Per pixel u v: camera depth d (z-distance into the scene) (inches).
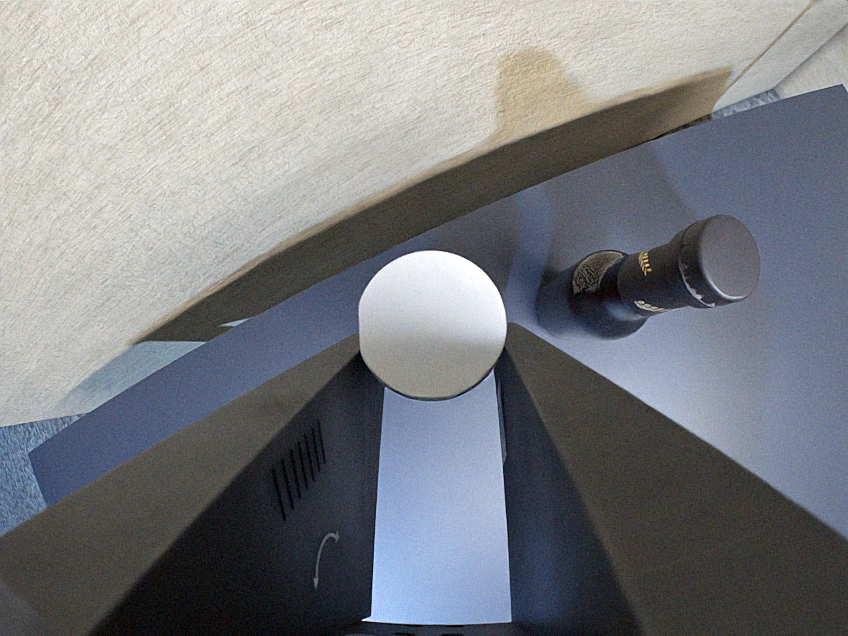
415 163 21.22
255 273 23.88
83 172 8.39
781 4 14.72
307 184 17.55
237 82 9.51
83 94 6.19
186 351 29.92
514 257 12.27
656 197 12.10
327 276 32.67
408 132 17.64
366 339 2.84
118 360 22.58
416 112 16.26
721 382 11.52
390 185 22.40
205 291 21.89
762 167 11.87
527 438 1.98
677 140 12.17
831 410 10.94
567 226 12.23
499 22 12.21
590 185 12.27
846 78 25.03
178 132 9.87
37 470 13.07
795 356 11.30
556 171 36.25
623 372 11.81
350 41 10.31
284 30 8.59
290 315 12.59
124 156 9.14
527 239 12.28
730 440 11.33
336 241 26.41
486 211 12.42
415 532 11.86
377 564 11.85
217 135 11.14
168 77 7.74
